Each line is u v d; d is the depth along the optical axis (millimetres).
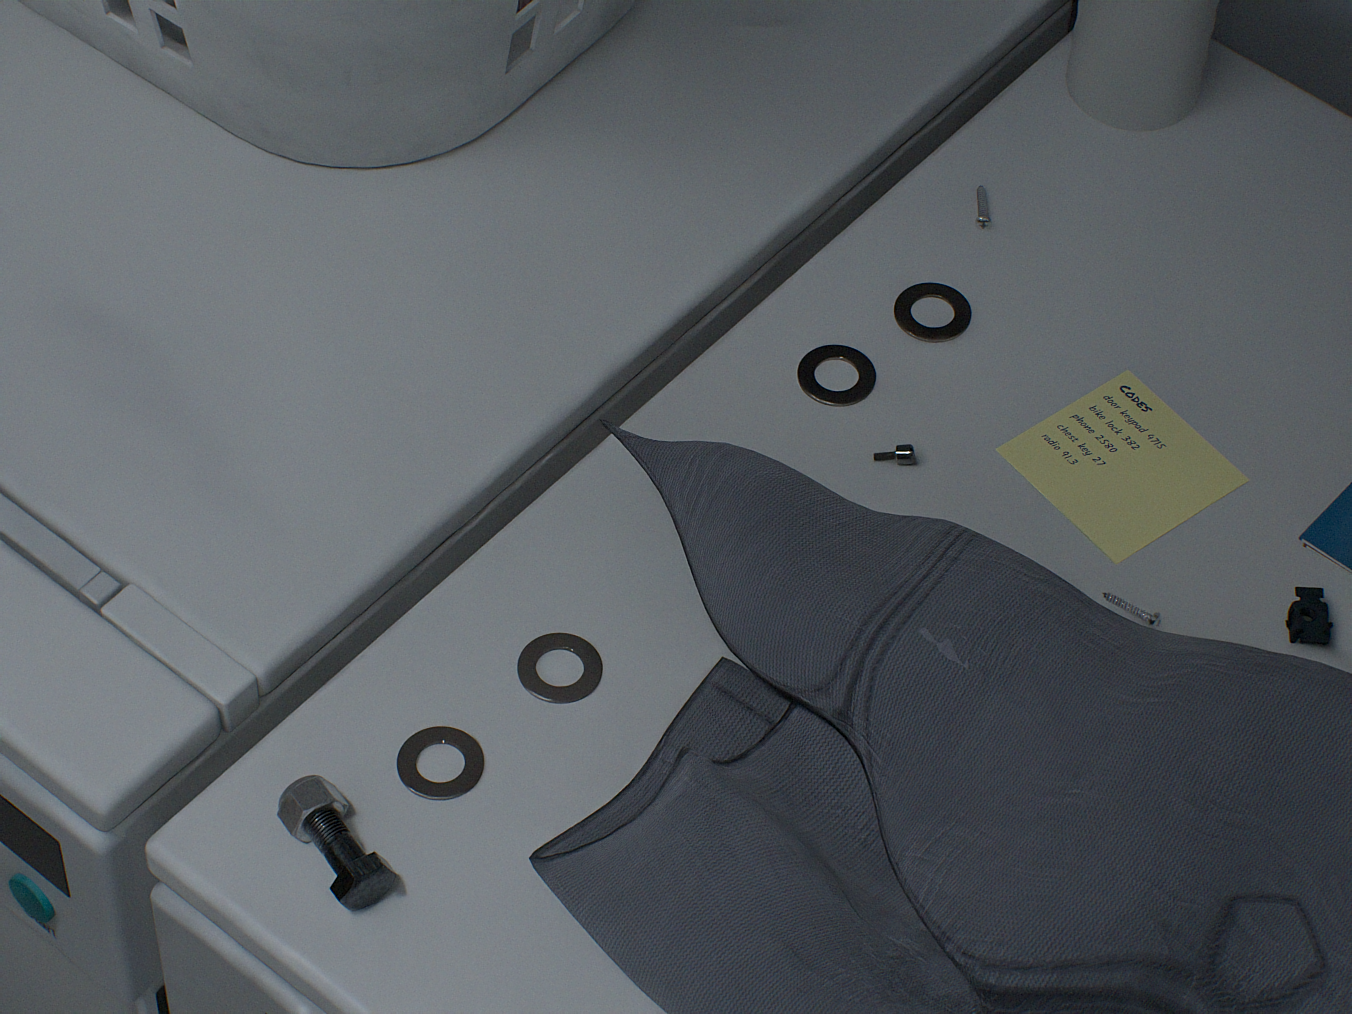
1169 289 1464
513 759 1297
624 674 1324
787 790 1279
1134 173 1509
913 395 1421
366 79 1426
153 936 1368
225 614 1336
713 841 1212
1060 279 1466
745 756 1289
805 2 1572
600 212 1482
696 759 1242
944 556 1296
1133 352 1440
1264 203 1499
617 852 1239
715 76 1539
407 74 1428
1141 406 1420
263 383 1413
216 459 1386
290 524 1366
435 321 1438
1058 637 1262
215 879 1258
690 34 1556
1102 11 1483
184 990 1323
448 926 1248
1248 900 1210
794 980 1180
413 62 1422
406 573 1373
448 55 1429
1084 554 1370
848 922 1199
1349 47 1657
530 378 1420
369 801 1282
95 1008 1436
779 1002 1177
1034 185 1502
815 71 1543
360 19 1385
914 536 1317
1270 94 1544
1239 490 1394
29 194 1478
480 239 1470
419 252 1463
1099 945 1185
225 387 1411
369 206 1480
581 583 1352
